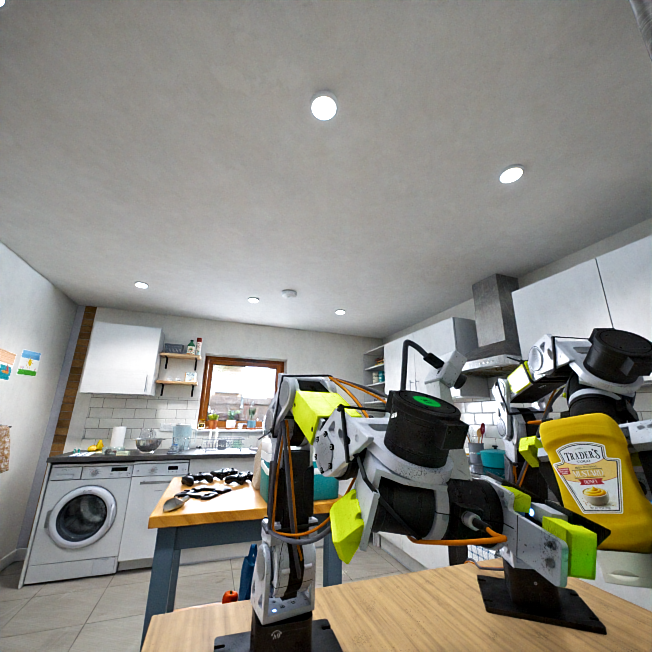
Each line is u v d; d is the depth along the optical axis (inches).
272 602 17.72
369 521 9.71
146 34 37.97
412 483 9.65
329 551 51.88
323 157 55.48
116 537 100.72
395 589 24.73
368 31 37.31
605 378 15.04
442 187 62.18
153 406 132.21
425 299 120.40
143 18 36.44
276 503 17.72
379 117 47.95
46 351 112.58
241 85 43.64
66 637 70.69
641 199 64.61
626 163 55.70
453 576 26.93
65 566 94.98
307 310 134.96
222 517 46.92
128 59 40.67
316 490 54.32
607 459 11.90
